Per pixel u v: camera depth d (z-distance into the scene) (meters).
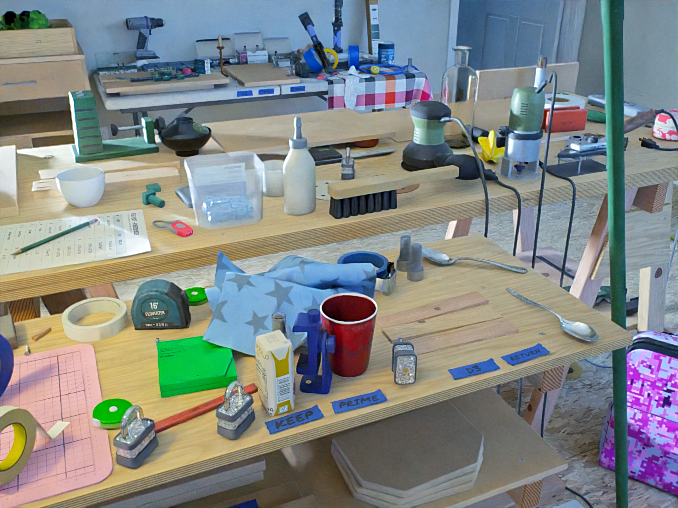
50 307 1.149
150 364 0.935
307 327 0.831
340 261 1.178
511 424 1.204
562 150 1.535
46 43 2.807
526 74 2.219
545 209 3.587
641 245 1.709
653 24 3.924
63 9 3.159
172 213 1.285
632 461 1.781
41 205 1.320
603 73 4.347
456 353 0.962
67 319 1.000
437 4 3.938
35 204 1.325
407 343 0.897
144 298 0.984
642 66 4.050
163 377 0.872
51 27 2.849
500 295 1.117
